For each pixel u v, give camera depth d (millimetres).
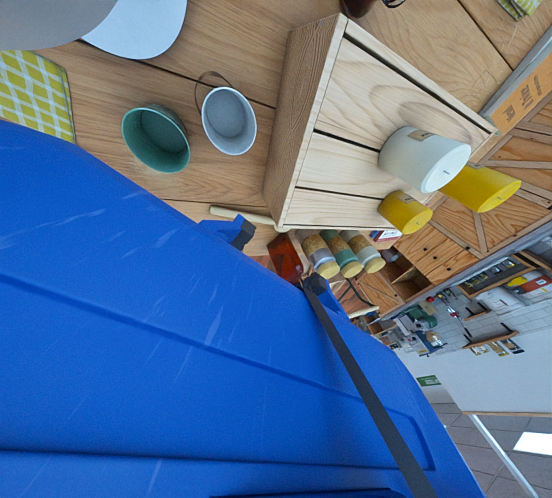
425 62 320
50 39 76
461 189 310
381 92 211
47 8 60
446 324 2340
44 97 218
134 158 293
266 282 61
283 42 246
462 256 1744
